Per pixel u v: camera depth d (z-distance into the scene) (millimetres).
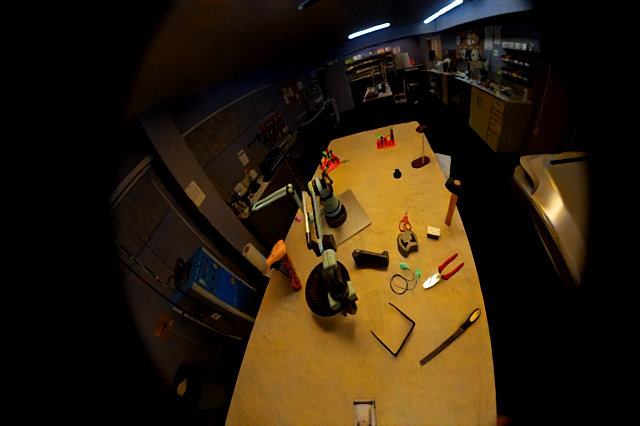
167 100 741
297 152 3614
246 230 1713
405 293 593
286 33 1478
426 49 5323
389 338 494
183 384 519
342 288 419
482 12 1178
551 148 1244
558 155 290
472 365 304
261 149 2487
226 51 968
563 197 224
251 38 1082
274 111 2819
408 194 966
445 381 314
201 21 427
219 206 1362
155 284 693
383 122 4147
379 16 2134
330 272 394
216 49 813
